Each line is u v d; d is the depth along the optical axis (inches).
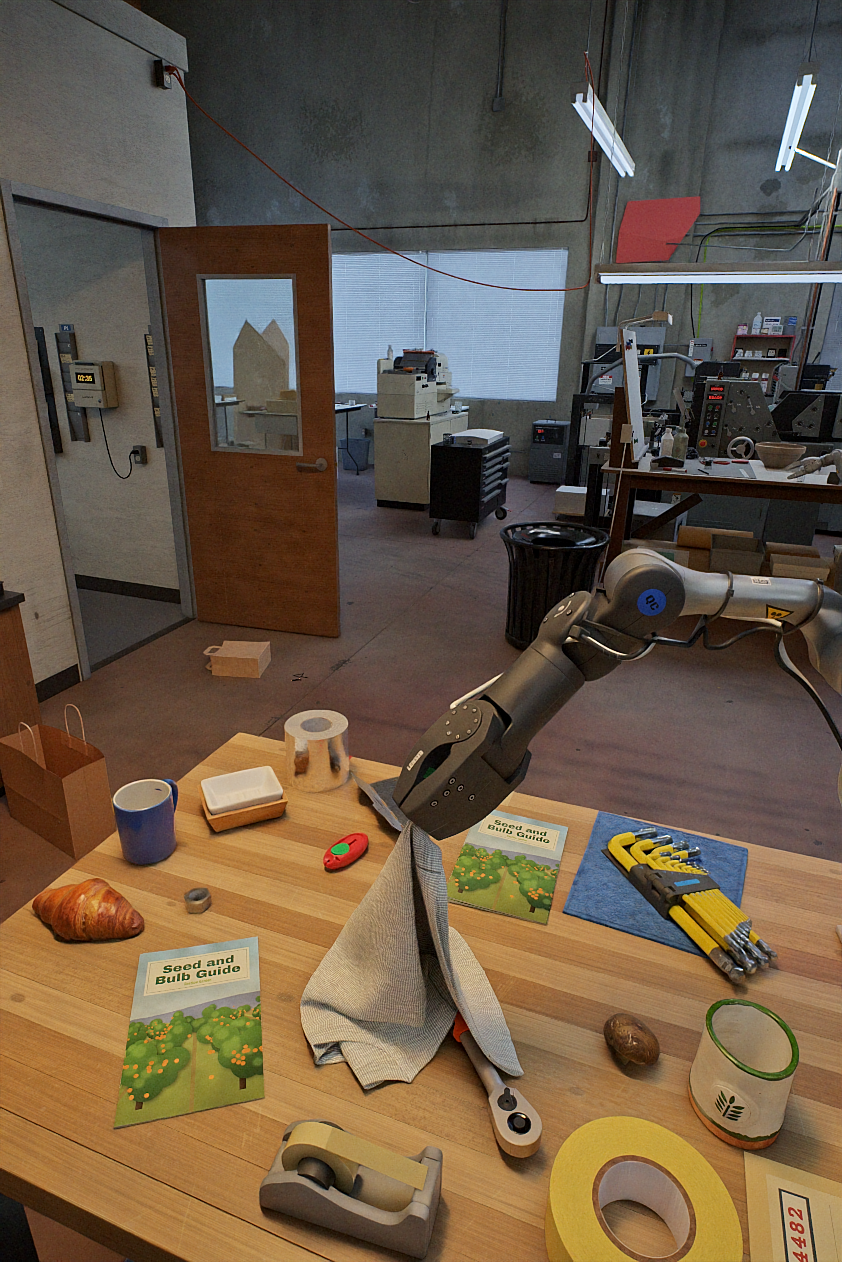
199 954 34.88
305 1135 24.36
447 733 27.29
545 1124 27.62
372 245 372.04
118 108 131.98
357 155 359.80
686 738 127.06
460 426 320.20
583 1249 22.06
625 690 144.53
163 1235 23.96
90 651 157.63
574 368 358.63
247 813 43.65
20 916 37.05
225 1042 30.52
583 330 351.36
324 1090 28.72
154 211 143.88
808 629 27.95
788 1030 27.21
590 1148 24.85
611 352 300.72
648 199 320.63
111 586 193.05
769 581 27.01
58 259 164.91
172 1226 24.21
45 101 118.06
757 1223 24.54
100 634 166.82
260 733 125.91
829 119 293.28
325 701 137.65
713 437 213.58
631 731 129.03
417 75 338.79
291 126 365.93
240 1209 24.72
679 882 37.96
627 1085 29.15
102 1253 53.82
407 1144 26.84
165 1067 29.41
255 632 169.76
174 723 128.64
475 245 355.13
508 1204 25.02
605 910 37.99
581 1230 22.53
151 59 137.54
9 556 124.16
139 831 39.83
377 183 361.02
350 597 194.55
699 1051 28.11
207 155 385.66
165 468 174.28
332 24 343.82
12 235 115.53
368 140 355.70
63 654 138.51
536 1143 25.84
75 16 120.96
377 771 50.28
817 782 114.79
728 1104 26.39
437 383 318.15
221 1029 31.10
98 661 152.81
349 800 47.03
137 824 39.64
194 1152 26.43
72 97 122.67
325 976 32.54
